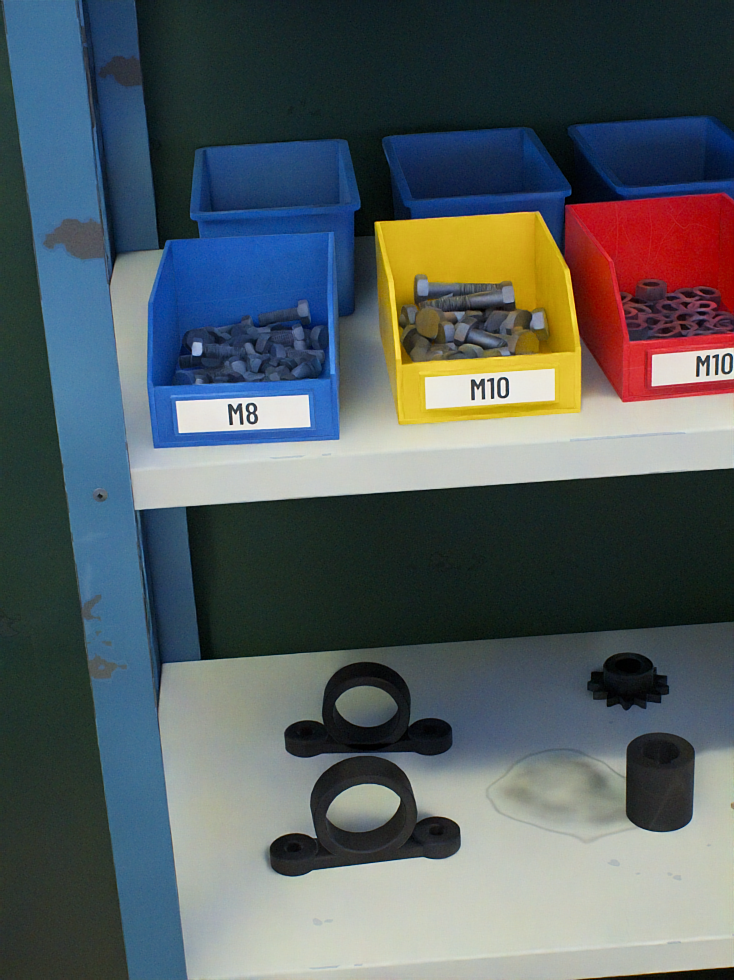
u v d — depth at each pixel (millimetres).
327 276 1093
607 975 1121
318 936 1133
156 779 1036
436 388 980
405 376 981
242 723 1360
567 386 989
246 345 1062
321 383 964
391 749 1313
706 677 1387
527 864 1189
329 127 1303
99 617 990
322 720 1358
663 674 1394
